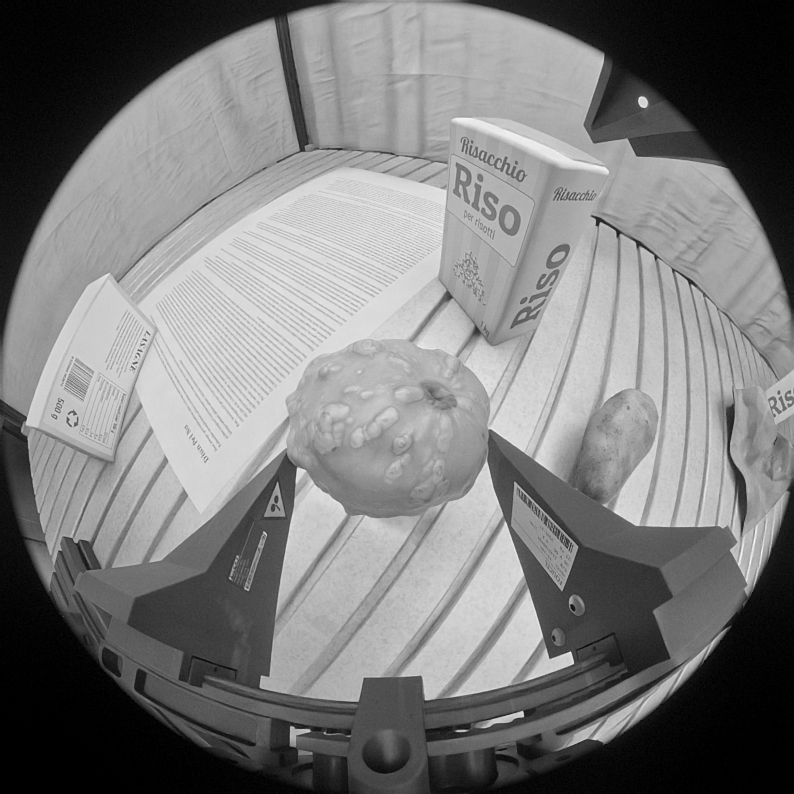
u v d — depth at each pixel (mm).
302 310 261
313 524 179
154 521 173
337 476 72
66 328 145
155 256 358
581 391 217
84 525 161
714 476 169
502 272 176
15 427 510
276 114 407
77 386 150
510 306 191
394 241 306
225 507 69
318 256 299
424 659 136
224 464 197
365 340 78
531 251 145
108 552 153
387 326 249
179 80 166
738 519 141
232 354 243
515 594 163
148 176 275
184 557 50
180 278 310
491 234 165
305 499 187
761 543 113
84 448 155
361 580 163
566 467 190
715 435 188
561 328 246
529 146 99
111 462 193
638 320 255
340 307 261
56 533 148
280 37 213
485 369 228
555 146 100
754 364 230
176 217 390
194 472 194
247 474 199
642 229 321
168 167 302
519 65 201
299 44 248
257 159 466
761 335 223
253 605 61
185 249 348
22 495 390
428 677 129
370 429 65
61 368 128
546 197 111
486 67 224
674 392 213
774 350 209
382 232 316
